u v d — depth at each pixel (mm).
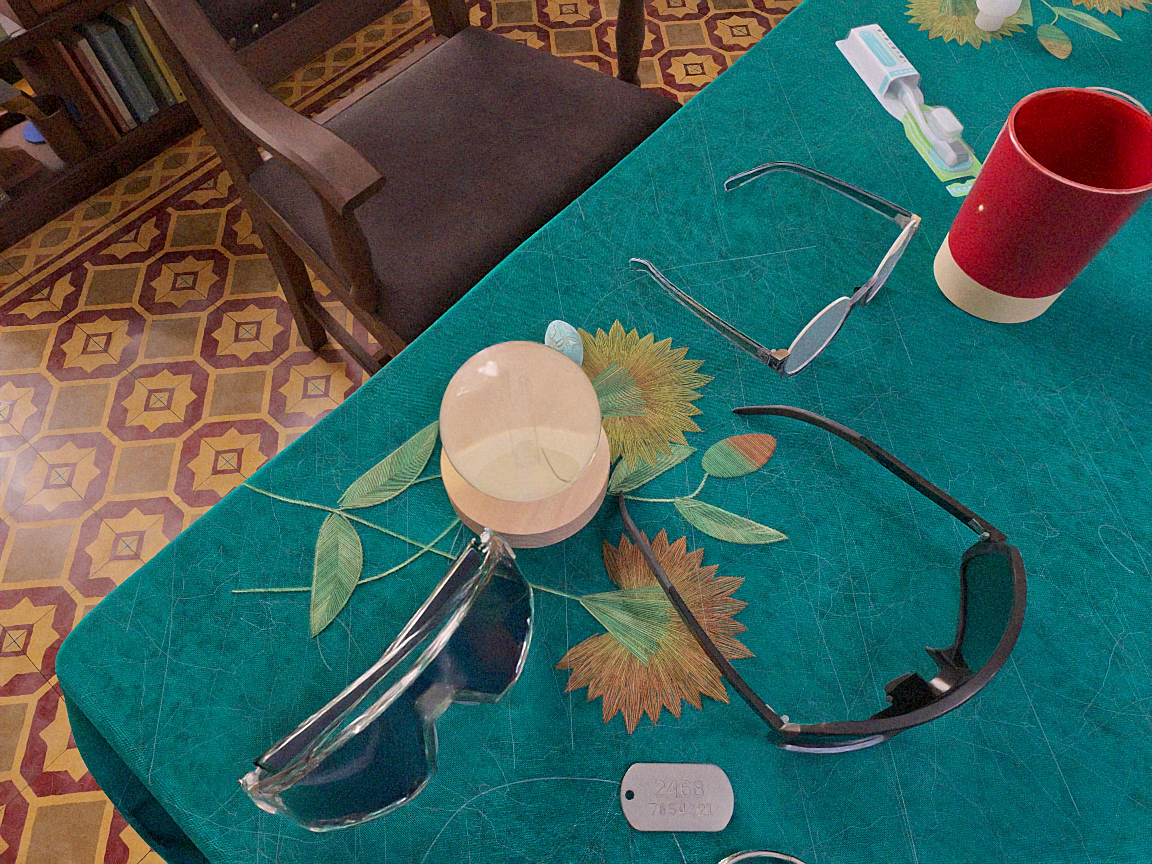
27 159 1525
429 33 1875
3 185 1494
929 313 476
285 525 406
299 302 1229
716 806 335
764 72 597
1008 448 428
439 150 968
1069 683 363
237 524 406
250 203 1037
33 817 1006
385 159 953
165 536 1206
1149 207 522
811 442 430
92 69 1476
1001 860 326
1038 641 373
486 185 925
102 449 1287
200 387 1350
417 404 444
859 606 382
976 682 303
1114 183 430
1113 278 490
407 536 403
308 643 375
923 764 345
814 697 360
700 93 584
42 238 1535
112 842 991
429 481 419
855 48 600
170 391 1346
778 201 527
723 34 1866
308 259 970
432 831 333
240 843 330
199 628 379
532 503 389
